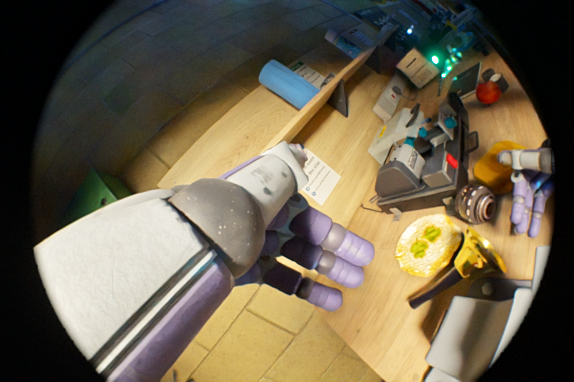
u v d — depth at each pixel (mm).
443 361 87
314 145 672
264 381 456
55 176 387
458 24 982
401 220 391
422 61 647
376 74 896
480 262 129
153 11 668
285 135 470
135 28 609
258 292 537
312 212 84
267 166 51
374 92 843
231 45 718
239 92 669
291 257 95
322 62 799
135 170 509
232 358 457
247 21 790
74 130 447
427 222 302
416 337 174
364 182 694
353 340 264
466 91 365
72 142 436
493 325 67
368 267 387
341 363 534
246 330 495
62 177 401
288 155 62
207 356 442
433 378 103
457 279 161
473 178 248
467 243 152
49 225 345
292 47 809
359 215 610
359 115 769
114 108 518
